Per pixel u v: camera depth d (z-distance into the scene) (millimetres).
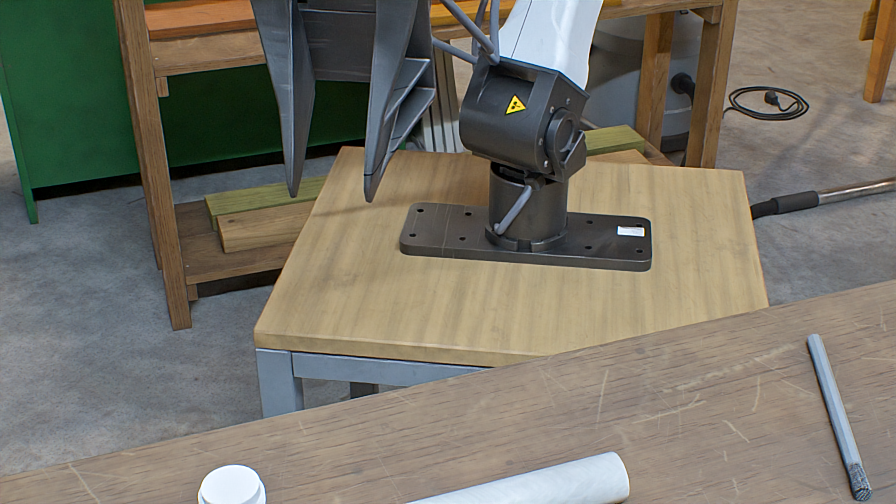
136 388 2030
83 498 592
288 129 532
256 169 2764
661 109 2606
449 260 874
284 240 2229
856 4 3816
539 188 833
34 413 1969
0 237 2482
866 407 658
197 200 2629
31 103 2393
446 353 781
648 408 657
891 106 3097
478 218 910
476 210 922
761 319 734
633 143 2549
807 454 623
